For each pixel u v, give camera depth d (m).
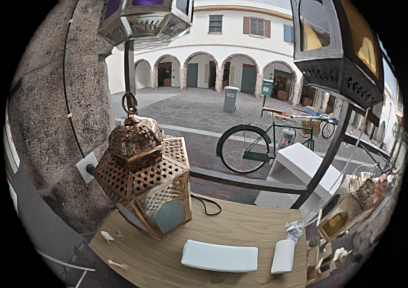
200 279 0.216
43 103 0.114
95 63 0.256
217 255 0.245
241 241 0.339
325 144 2.717
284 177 1.019
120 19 0.086
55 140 0.177
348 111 0.202
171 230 0.305
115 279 0.375
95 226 0.303
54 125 0.167
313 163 0.758
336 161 1.950
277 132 3.166
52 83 0.125
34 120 0.090
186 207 0.307
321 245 0.454
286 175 1.041
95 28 0.176
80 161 0.267
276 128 3.435
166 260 0.266
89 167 0.288
